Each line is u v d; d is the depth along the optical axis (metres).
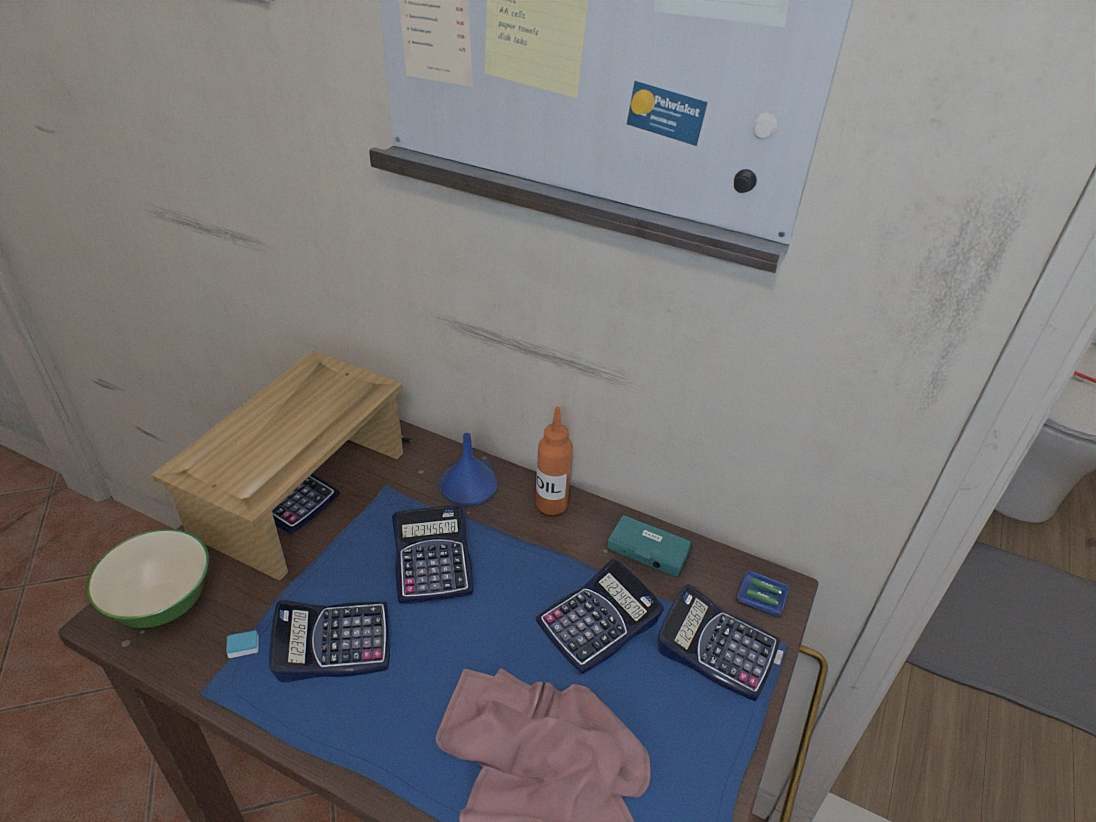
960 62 0.752
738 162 0.895
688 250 0.928
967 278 0.861
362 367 1.424
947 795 1.703
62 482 2.300
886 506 1.078
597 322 1.124
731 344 1.044
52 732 1.729
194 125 1.269
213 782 1.371
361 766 0.934
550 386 1.238
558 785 0.893
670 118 0.901
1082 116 0.733
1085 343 0.835
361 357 1.409
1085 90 0.721
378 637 1.052
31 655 1.869
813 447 1.078
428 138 1.068
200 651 1.043
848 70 0.799
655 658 1.061
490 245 1.134
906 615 1.153
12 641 1.896
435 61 0.996
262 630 1.069
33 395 2.034
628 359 1.137
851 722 1.343
